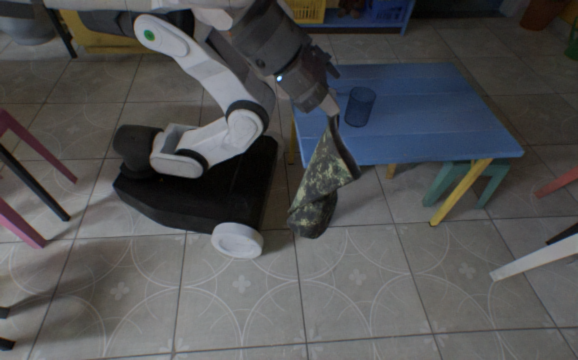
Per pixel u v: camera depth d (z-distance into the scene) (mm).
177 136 1300
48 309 1132
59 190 1455
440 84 1182
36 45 2221
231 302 1166
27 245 1281
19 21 2055
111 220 1366
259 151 1357
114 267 1234
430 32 2554
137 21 769
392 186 1536
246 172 1308
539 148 1739
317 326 1123
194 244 1308
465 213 1451
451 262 1295
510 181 1582
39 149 1277
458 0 2962
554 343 1120
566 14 2546
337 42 2401
